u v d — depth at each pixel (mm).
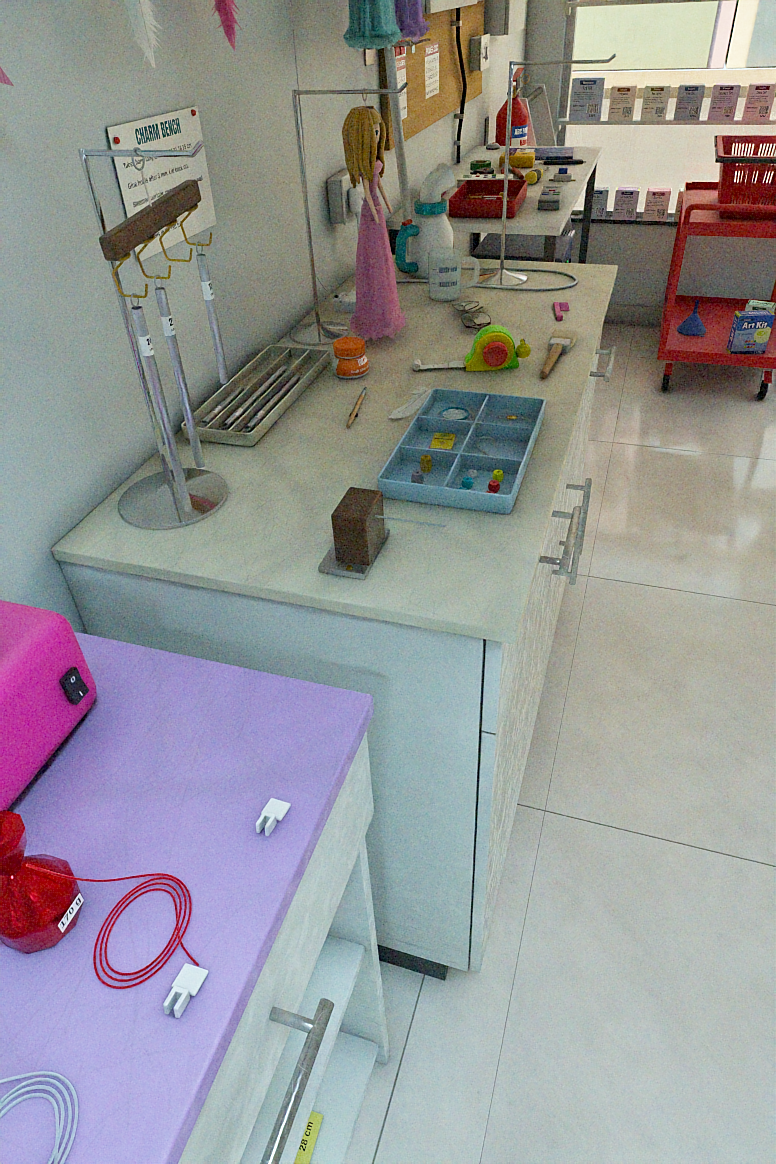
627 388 3074
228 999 490
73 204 849
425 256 1592
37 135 785
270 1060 591
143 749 654
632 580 2121
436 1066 1201
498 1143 1119
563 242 2480
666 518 2348
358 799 720
